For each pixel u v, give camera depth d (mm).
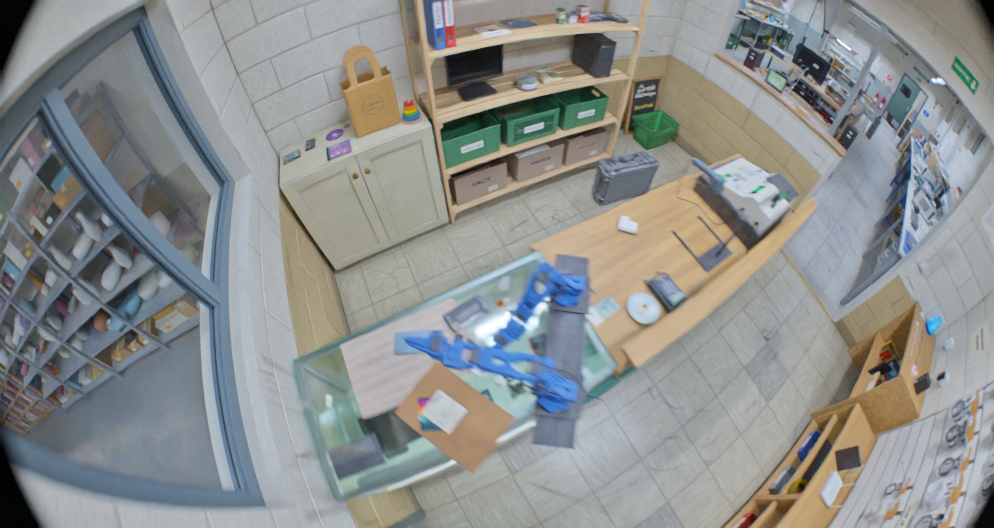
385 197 1975
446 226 2491
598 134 2564
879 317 1503
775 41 6217
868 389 1201
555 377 915
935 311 937
